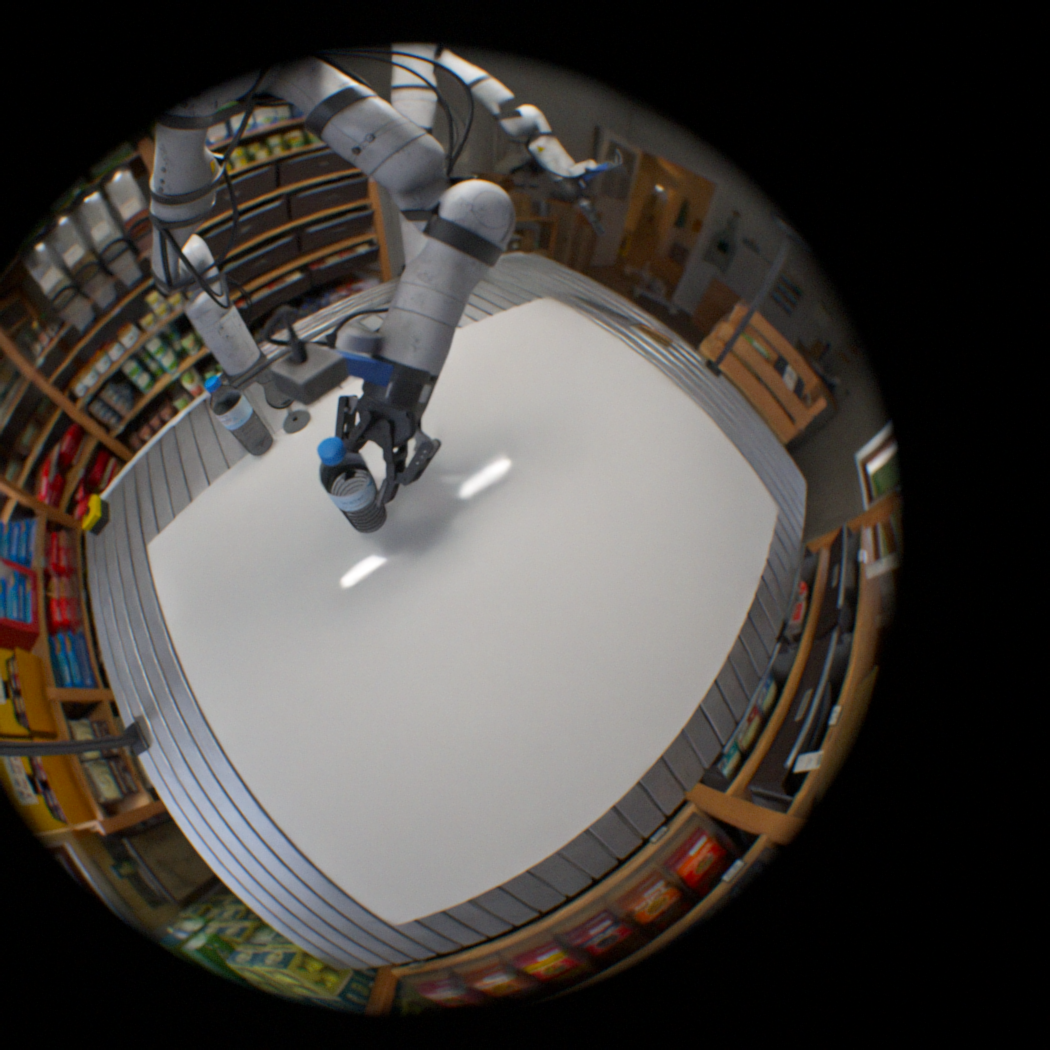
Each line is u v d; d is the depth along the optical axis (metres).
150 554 0.453
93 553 0.476
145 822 0.440
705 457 0.431
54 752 0.124
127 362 0.777
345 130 0.082
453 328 0.245
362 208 0.896
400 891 0.227
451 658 0.362
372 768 0.315
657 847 0.232
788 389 0.376
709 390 0.502
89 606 0.819
